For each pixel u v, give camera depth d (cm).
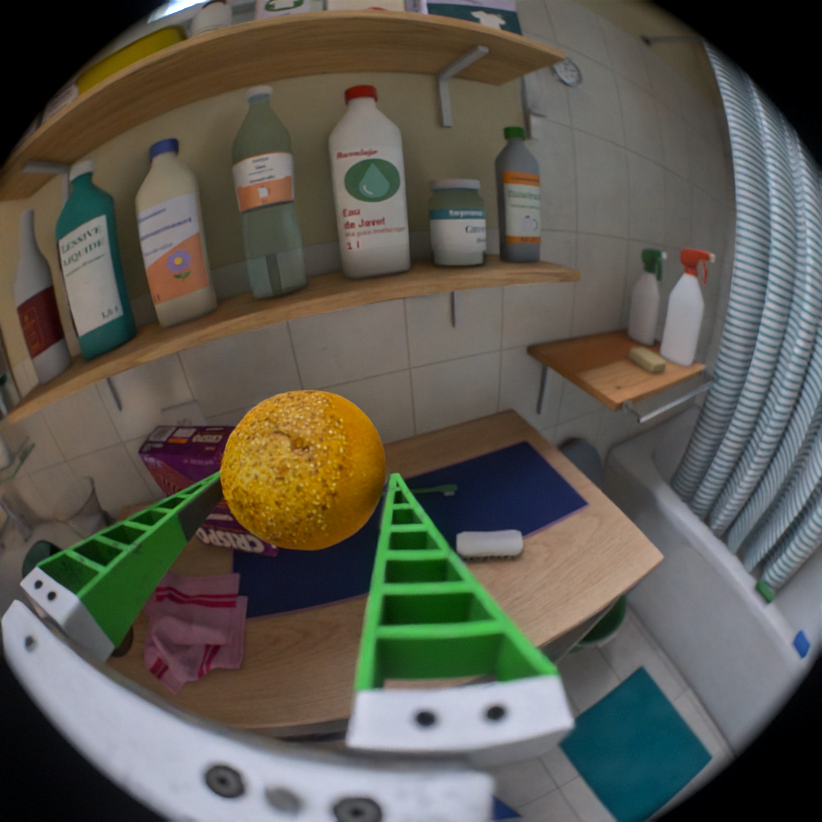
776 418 44.5
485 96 39.7
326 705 27.1
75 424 42.5
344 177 32.8
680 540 73.6
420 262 49.5
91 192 20.2
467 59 27.4
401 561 8.5
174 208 26.9
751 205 35.4
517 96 40.6
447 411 71.3
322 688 29.1
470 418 74.4
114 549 7.3
